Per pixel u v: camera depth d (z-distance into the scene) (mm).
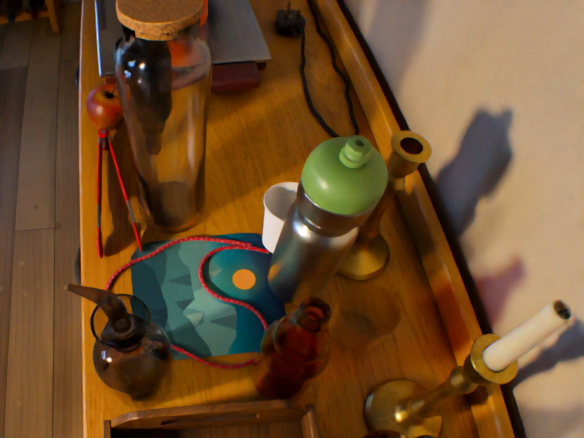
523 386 486
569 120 384
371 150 414
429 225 591
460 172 563
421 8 575
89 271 617
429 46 576
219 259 621
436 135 603
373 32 724
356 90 748
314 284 534
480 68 485
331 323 584
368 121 722
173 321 584
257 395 546
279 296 578
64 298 1544
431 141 617
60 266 1595
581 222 383
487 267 535
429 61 584
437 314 588
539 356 457
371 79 704
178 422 501
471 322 534
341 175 400
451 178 584
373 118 703
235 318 585
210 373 557
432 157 621
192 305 593
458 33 511
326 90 756
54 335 1489
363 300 597
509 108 452
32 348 1471
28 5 2217
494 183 500
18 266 1595
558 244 414
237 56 738
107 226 646
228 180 678
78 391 1413
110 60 736
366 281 608
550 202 417
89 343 574
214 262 619
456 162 568
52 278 1575
